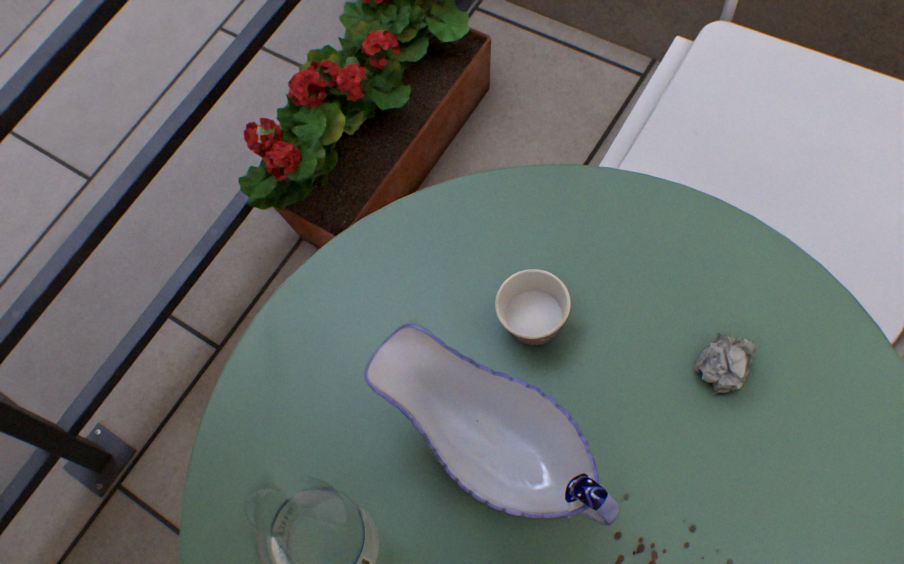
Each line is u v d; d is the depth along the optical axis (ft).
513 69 5.736
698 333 2.281
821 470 2.092
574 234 2.457
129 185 4.138
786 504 2.073
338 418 2.343
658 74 3.786
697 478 2.131
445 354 2.084
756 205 3.399
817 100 3.548
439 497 2.213
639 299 2.346
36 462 4.557
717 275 2.339
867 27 4.388
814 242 3.298
